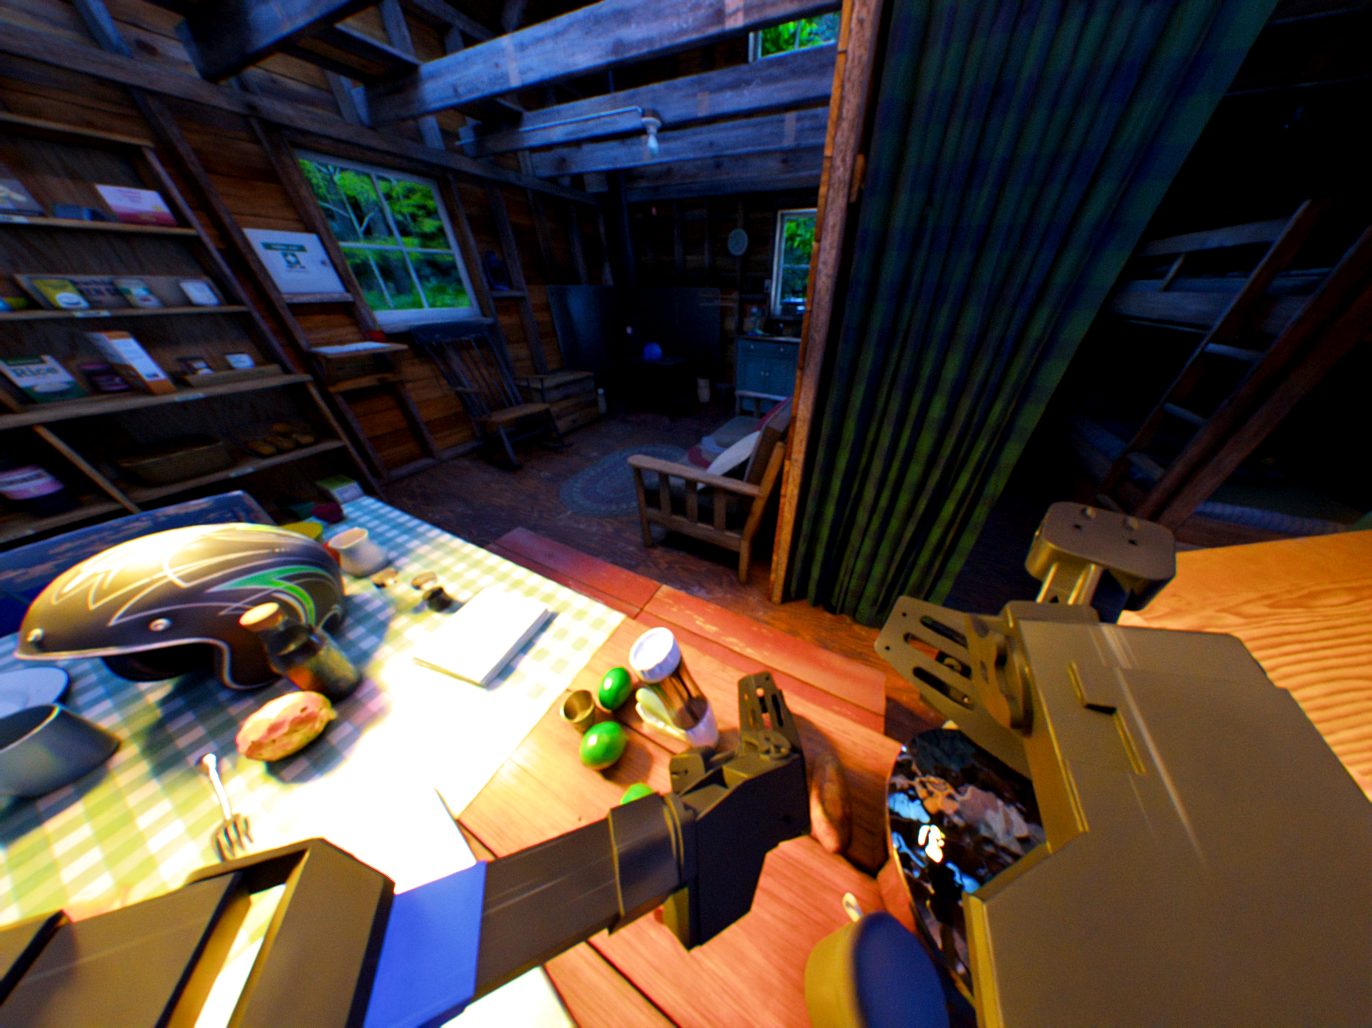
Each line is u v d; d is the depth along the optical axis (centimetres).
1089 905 6.5
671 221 388.7
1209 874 6.2
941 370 92.6
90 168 139.6
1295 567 54.0
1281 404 132.3
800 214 332.8
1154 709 7.8
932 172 75.5
